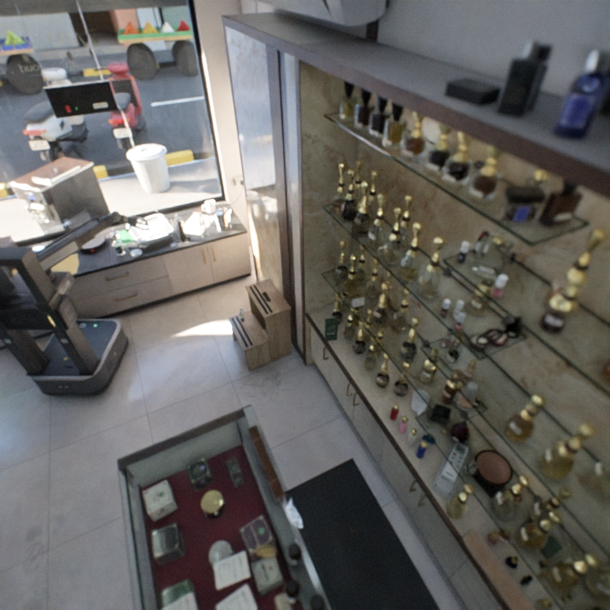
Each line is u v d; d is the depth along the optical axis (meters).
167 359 3.018
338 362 2.269
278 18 2.173
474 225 1.424
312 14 1.654
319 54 1.444
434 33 1.341
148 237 3.158
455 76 1.188
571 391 1.260
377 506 2.208
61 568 2.011
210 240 3.256
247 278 3.741
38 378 2.597
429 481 1.762
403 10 1.438
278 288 3.007
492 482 1.531
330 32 1.807
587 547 1.393
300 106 1.716
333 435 2.534
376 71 1.244
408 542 2.077
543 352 1.314
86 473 2.372
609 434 1.183
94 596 1.923
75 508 2.225
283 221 2.403
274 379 2.867
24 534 2.130
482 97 0.956
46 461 2.431
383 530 2.117
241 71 2.278
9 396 2.787
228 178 3.593
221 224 3.297
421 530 2.009
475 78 1.168
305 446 2.481
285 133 1.971
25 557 2.050
